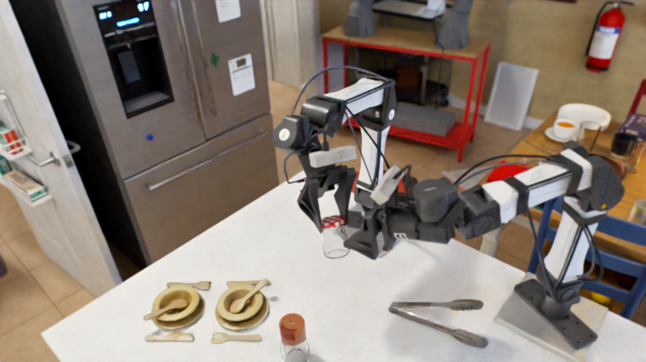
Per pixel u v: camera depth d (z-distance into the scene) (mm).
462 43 3037
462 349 1040
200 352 1058
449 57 3010
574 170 791
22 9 1924
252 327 1111
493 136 3688
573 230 911
